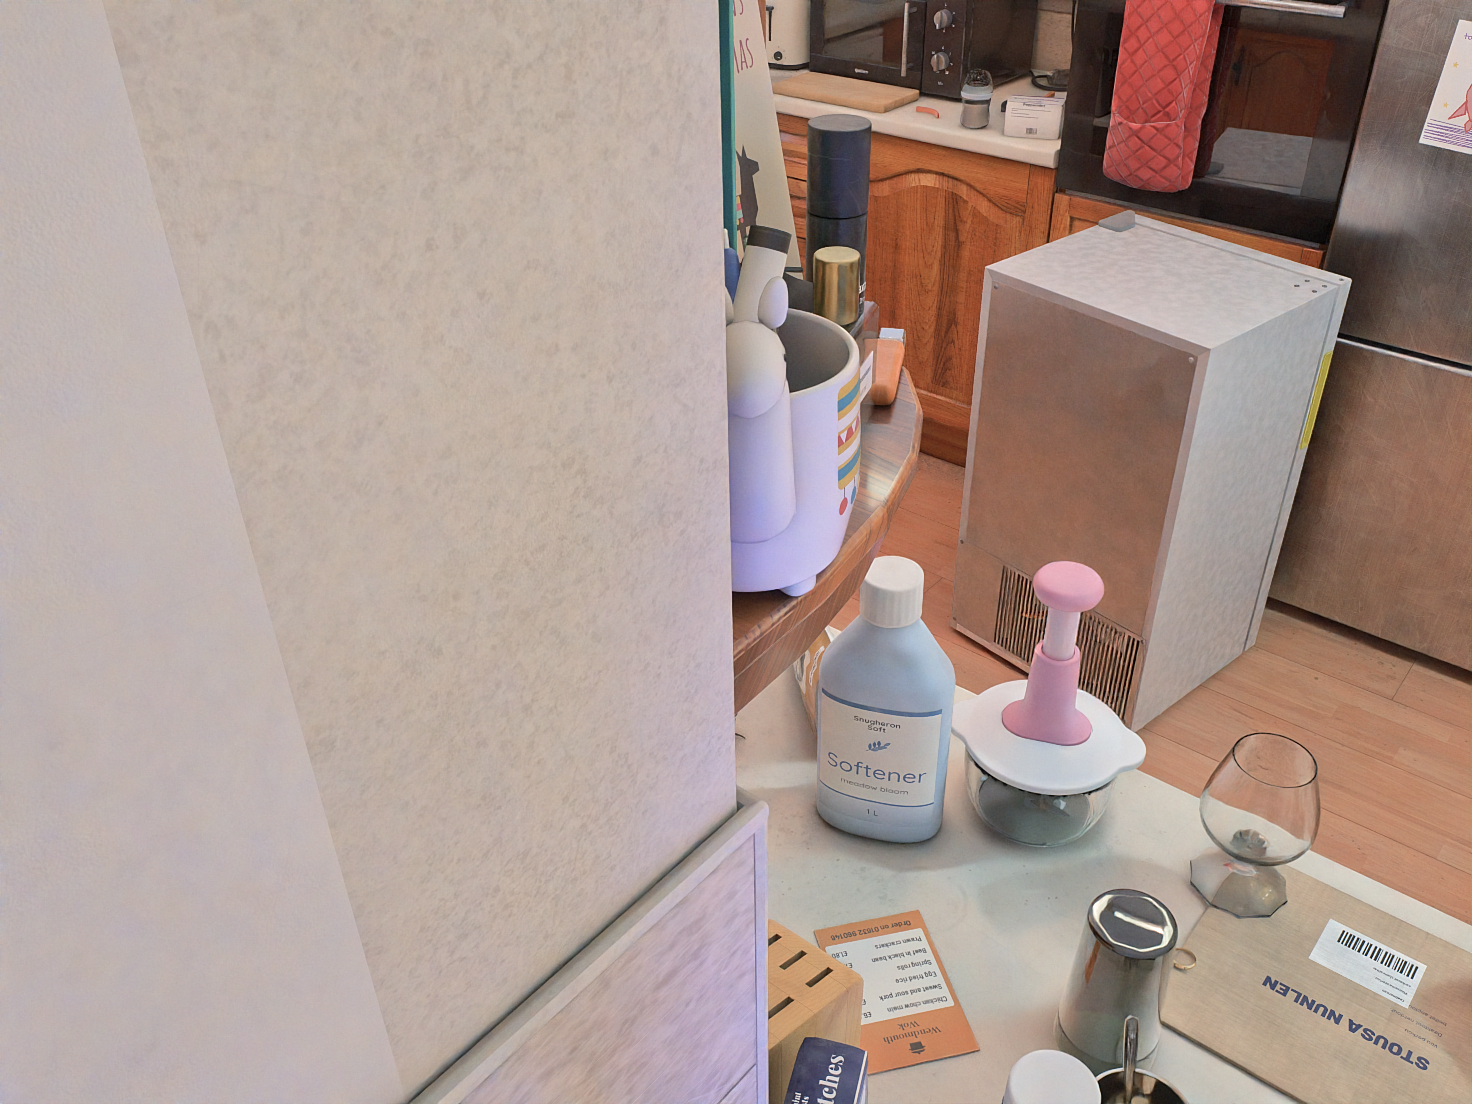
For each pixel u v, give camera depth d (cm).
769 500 46.0
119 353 24.0
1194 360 207.8
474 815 37.2
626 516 37.8
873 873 107.7
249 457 27.0
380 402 29.2
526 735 37.8
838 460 49.2
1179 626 244.0
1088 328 222.2
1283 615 286.0
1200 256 238.1
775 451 44.8
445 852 36.8
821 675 104.0
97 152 22.4
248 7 23.6
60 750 25.9
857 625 101.1
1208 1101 89.5
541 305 32.1
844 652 101.9
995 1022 95.3
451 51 27.4
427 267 28.9
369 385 28.8
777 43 337.4
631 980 46.5
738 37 67.5
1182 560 232.0
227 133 24.1
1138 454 223.9
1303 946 100.0
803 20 334.2
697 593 42.3
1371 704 260.4
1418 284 235.3
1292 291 223.6
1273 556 260.1
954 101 311.7
